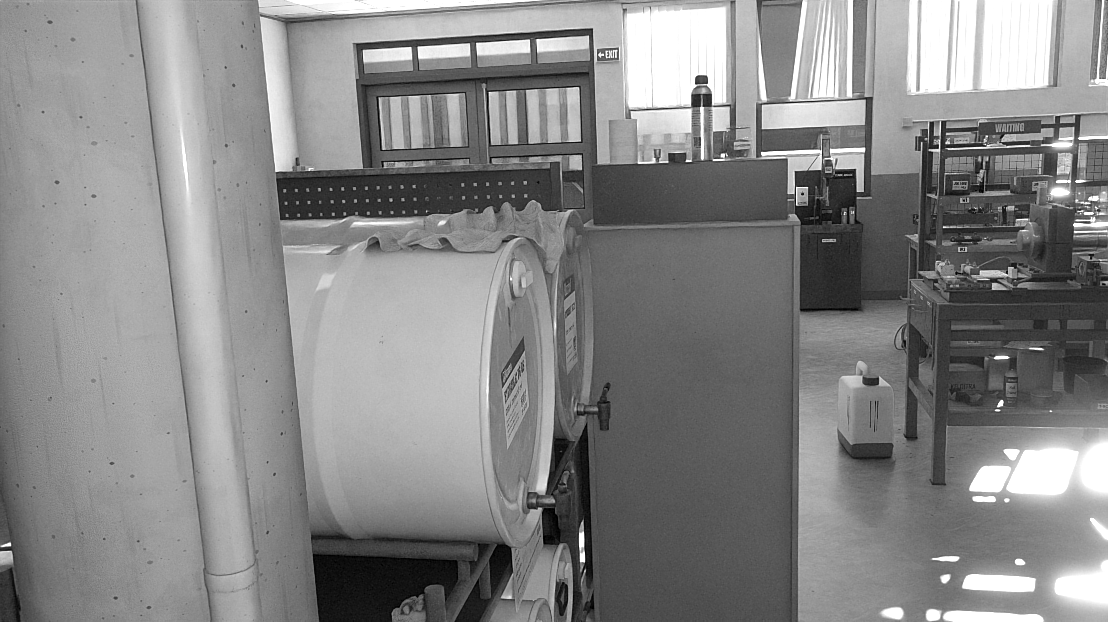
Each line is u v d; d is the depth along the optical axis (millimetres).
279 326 1247
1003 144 6925
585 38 9858
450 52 10149
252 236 1181
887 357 7333
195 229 1052
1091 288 4492
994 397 4859
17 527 1165
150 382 1102
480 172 2761
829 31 9333
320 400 1546
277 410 1240
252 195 1180
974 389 4922
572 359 2421
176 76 1020
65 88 1025
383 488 1573
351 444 1549
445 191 2792
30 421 1106
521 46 9996
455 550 1665
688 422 2853
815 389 6536
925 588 3706
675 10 9554
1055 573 3785
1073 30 8895
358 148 10419
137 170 1062
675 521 2923
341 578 1937
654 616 2999
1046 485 4681
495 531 1614
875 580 3787
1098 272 4470
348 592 1876
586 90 9964
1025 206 9259
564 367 2306
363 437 1542
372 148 10524
